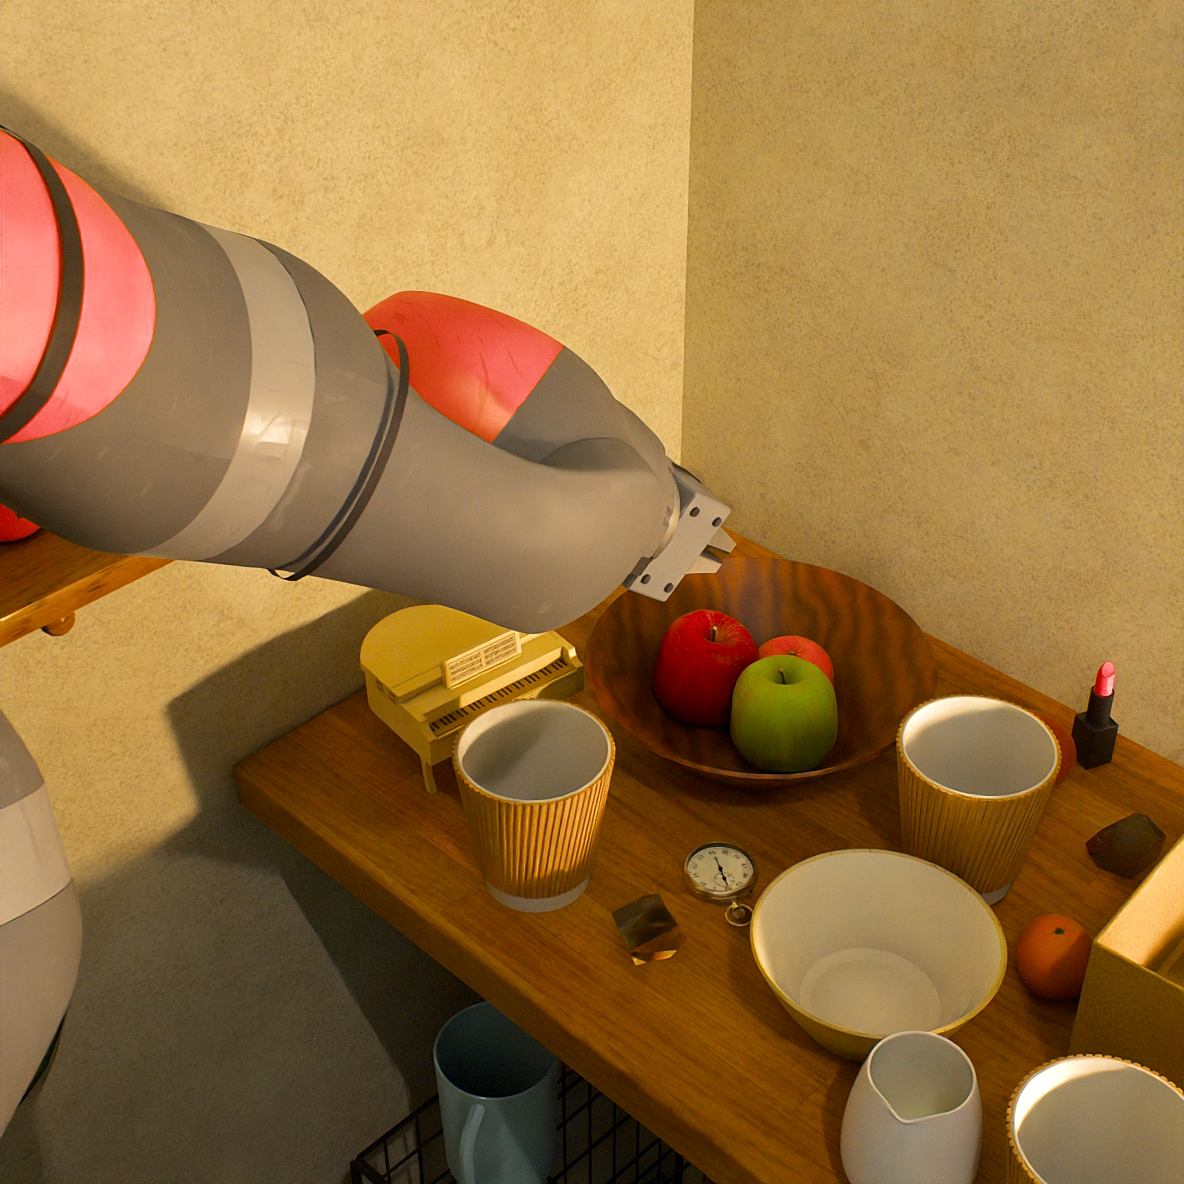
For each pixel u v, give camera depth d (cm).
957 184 124.9
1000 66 118.5
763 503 152.7
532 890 118.8
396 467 75.1
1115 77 113.0
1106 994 102.2
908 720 119.1
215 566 123.6
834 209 133.6
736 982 115.8
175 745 127.9
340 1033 156.8
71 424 60.8
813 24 127.8
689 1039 112.2
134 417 63.6
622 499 83.6
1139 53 111.2
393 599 138.2
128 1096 140.0
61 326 57.9
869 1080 98.5
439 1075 145.0
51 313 57.5
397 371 75.8
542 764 123.3
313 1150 161.2
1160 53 110.2
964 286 128.2
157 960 135.9
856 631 137.1
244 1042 147.6
